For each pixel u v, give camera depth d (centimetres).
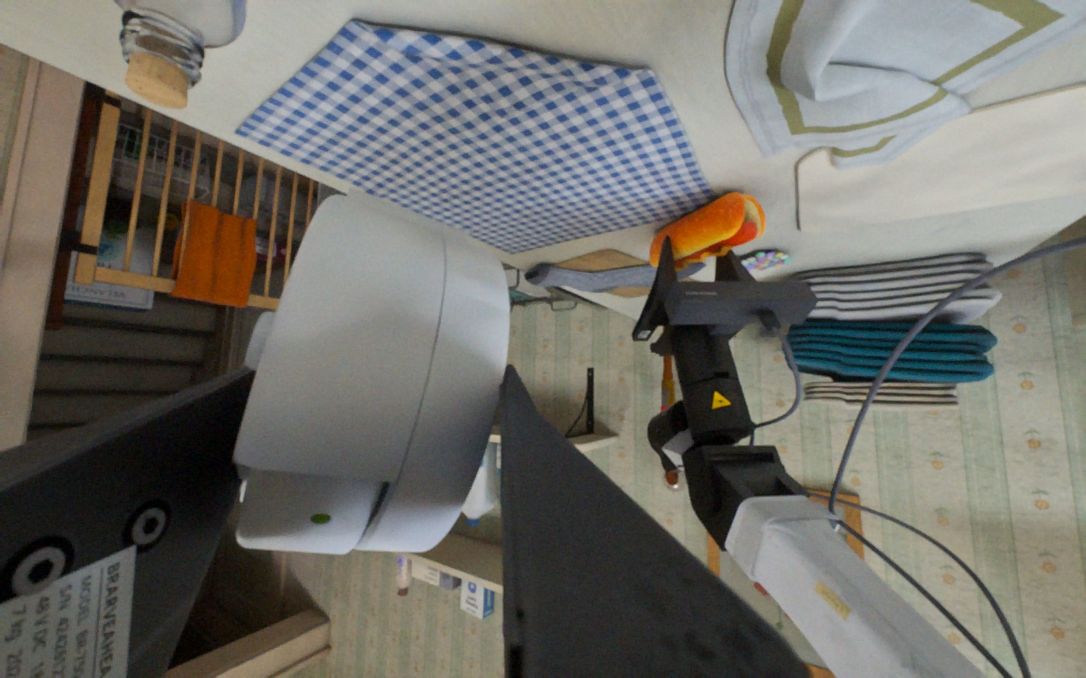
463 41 22.1
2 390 107.9
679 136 31.1
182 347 275.5
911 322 62.5
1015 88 25.6
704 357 40.7
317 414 7.1
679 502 105.9
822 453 90.8
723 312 35.8
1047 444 73.3
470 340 8.5
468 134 31.4
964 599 76.6
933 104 25.4
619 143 32.3
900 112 25.8
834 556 27.9
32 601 5.3
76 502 5.8
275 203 170.0
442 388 8.0
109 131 129.2
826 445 90.6
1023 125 28.5
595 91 26.7
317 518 8.3
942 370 56.1
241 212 191.5
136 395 275.4
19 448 5.9
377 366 7.5
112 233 173.1
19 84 113.9
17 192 111.5
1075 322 65.7
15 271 110.6
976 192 38.0
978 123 28.4
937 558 79.2
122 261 175.2
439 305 8.4
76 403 252.6
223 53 24.4
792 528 29.9
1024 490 74.1
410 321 8.0
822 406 91.8
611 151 33.4
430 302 8.4
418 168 36.8
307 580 191.0
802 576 27.9
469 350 8.4
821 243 52.8
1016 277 77.7
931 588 79.2
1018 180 35.7
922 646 22.7
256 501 7.7
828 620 26.0
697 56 23.8
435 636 145.2
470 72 25.0
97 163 126.6
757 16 20.9
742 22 21.3
